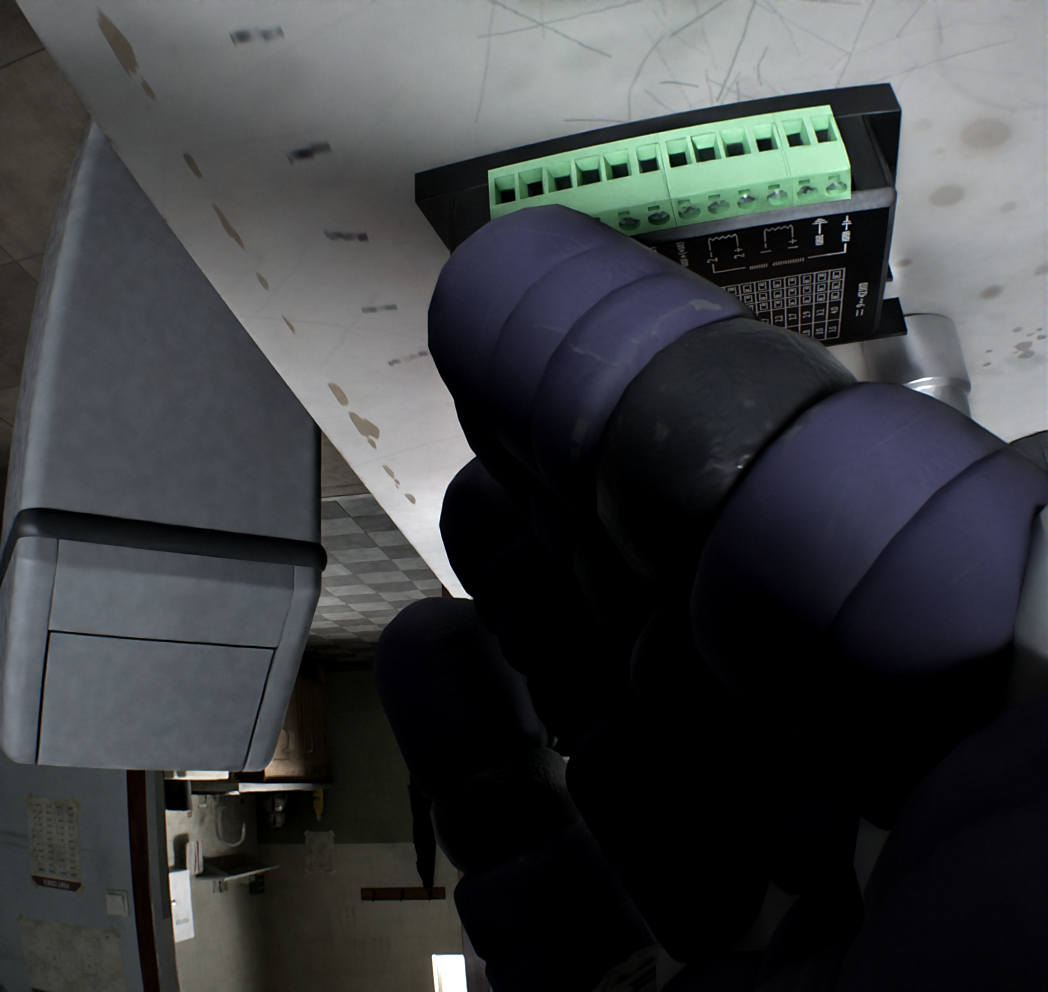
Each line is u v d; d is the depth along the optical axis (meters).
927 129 0.160
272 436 0.998
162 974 2.298
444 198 0.167
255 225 0.184
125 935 2.327
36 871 2.400
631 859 0.061
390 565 3.614
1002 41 0.130
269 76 0.140
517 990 0.066
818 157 0.133
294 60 0.138
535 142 0.165
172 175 0.163
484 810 0.072
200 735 0.980
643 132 0.157
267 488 0.977
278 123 0.153
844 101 0.147
